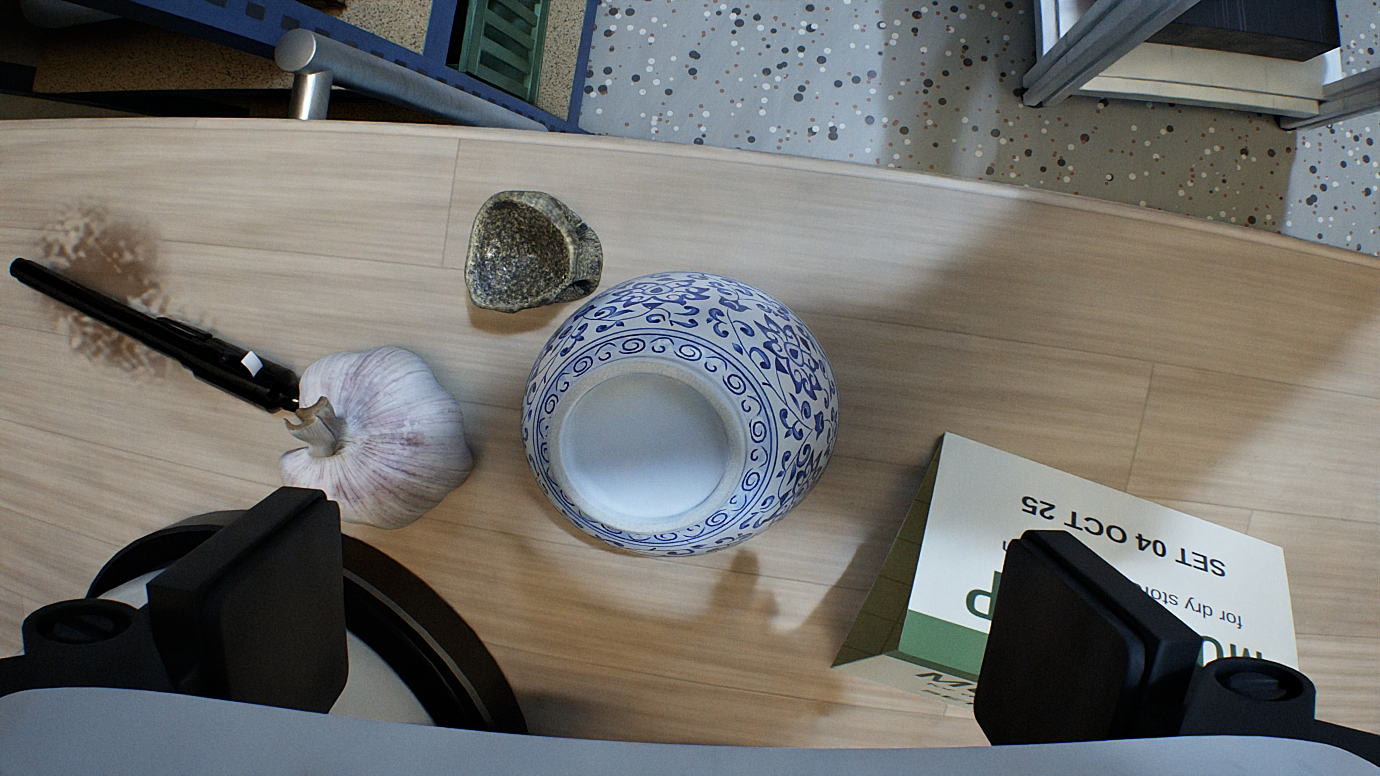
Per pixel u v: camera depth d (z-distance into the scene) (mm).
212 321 290
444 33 709
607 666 285
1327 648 248
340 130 273
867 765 51
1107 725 84
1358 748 68
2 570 326
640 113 1178
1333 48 812
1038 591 107
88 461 308
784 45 1138
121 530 310
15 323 306
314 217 279
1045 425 254
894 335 257
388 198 274
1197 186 1080
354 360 255
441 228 273
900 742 274
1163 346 245
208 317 290
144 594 243
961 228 250
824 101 1141
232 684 81
